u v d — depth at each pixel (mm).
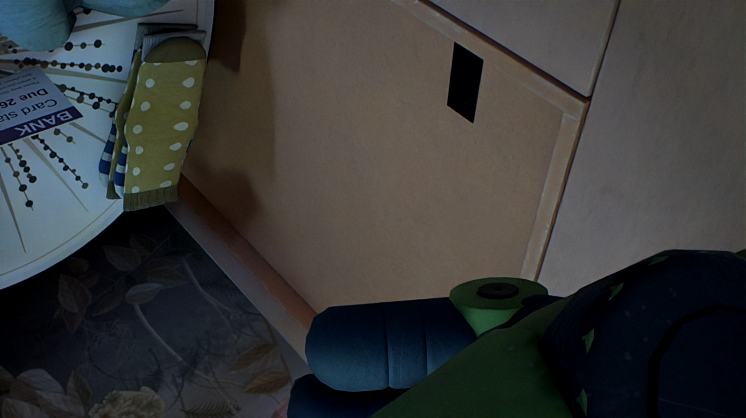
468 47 595
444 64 678
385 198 879
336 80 839
